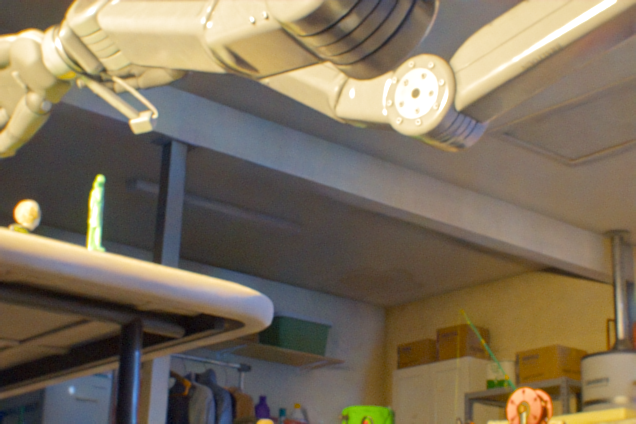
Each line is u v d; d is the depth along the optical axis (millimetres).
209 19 1054
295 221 7457
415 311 9263
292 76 1695
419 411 8507
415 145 6159
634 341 7144
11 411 6947
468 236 6819
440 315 9025
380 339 9446
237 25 1007
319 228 7579
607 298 7789
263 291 8786
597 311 7830
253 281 8747
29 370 1648
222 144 5681
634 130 5865
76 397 6781
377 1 918
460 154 6259
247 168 5874
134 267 1174
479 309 8708
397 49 946
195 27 1063
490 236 6812
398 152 6262
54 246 1123
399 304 9413
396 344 9350
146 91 5461
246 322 1290
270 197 7031
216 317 1298
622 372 6921
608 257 7513
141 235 7861
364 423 3055
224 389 5585
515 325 8385
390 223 7429
